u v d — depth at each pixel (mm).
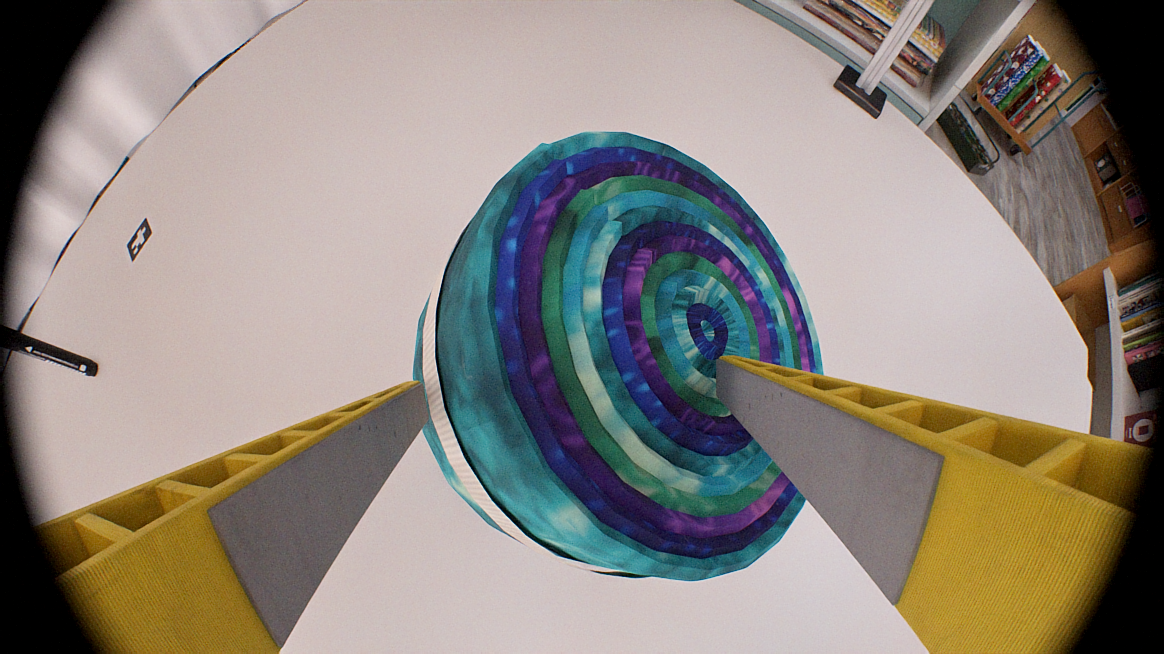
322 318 243
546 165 101
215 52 321
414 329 245
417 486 218
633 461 90
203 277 245
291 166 278
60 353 161
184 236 255
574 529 76
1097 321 851
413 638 190
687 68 332
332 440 56
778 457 68
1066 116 1013
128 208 262
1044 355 278
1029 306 295
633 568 81
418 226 266
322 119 295
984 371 264
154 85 263
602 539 76
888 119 348
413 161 282
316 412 225
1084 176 1869
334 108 299
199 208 264
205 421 214
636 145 123
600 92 313
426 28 338
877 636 197
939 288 284
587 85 315
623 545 78
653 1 372
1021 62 1084
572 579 209
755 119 318
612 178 113
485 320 78
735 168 297
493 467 84
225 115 300
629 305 100
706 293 116
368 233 262
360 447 65
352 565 200
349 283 251
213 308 239
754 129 313
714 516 97
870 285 276
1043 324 291
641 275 103
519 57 323
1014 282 301
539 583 207
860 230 291
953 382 258
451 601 200
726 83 330
